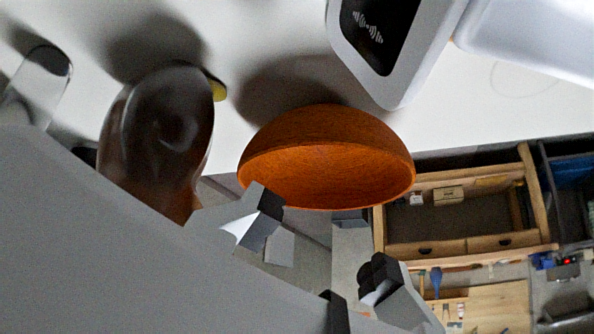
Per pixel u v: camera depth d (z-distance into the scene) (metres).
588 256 1.446
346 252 2.576
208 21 0.132
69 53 0.144
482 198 2.313
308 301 0.057
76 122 0.224
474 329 1.845
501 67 0.143
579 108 0.161
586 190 1.845
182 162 0.122
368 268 0.114
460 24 0.074
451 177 1.974
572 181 1.922
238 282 0.051
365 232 2.597
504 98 0.168
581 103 0.155
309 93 0.184
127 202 0.050
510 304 1.811
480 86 0.161
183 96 0.127
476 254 1.622
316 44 0.145
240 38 0.143
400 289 0.099
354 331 0.055
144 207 0.052
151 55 0.153
